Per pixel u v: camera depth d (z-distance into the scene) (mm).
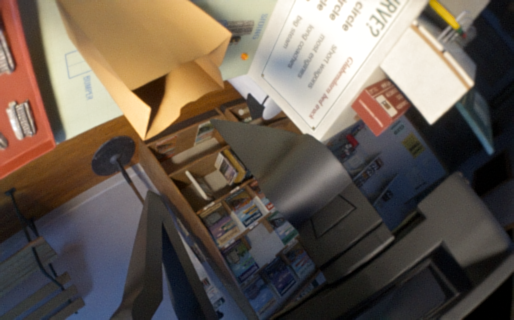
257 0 524
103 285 1848
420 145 2660
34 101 391
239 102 2452
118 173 2193
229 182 2278
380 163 3073
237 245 2043
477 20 2980
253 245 2133
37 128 443
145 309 96
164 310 1907
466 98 532
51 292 1629
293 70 657
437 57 368
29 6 251
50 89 401
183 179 2144
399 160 3005
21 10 247
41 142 477
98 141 1711
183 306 129
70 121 499
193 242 2146
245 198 2116
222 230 1962
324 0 471
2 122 369
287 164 63
